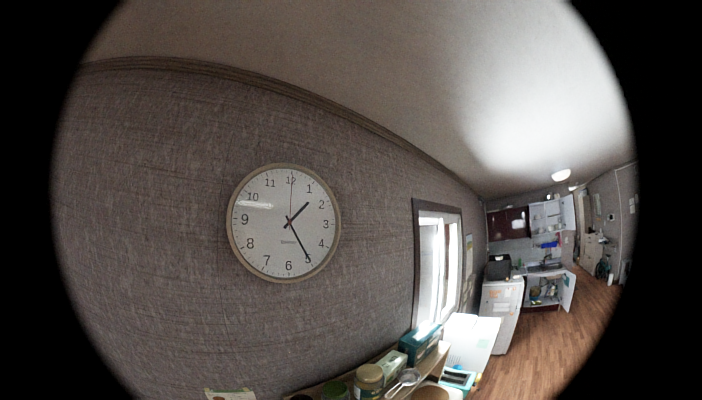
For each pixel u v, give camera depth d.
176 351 0.127
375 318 0.496
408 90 0.463
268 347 0.277
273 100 0.425
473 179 1.395
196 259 0.247
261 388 0.207
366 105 0.552
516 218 2.055
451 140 0.746
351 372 0.351
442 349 0.420
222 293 0.262
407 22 0.233
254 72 0.363
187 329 0.176
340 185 0.517
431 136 0.731
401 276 0.619
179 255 0.223
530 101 0.328
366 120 0.624
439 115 0.569
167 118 0.232
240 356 0.225
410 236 0.701
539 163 0.831
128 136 0.155
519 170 1.053
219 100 0.324
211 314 0.229
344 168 0.540
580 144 0.342
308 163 0.463
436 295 0.924
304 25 0.251
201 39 0.199
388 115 0.604
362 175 0.584
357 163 0.580
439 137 0.732
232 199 0.291
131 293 0.109
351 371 0.357
